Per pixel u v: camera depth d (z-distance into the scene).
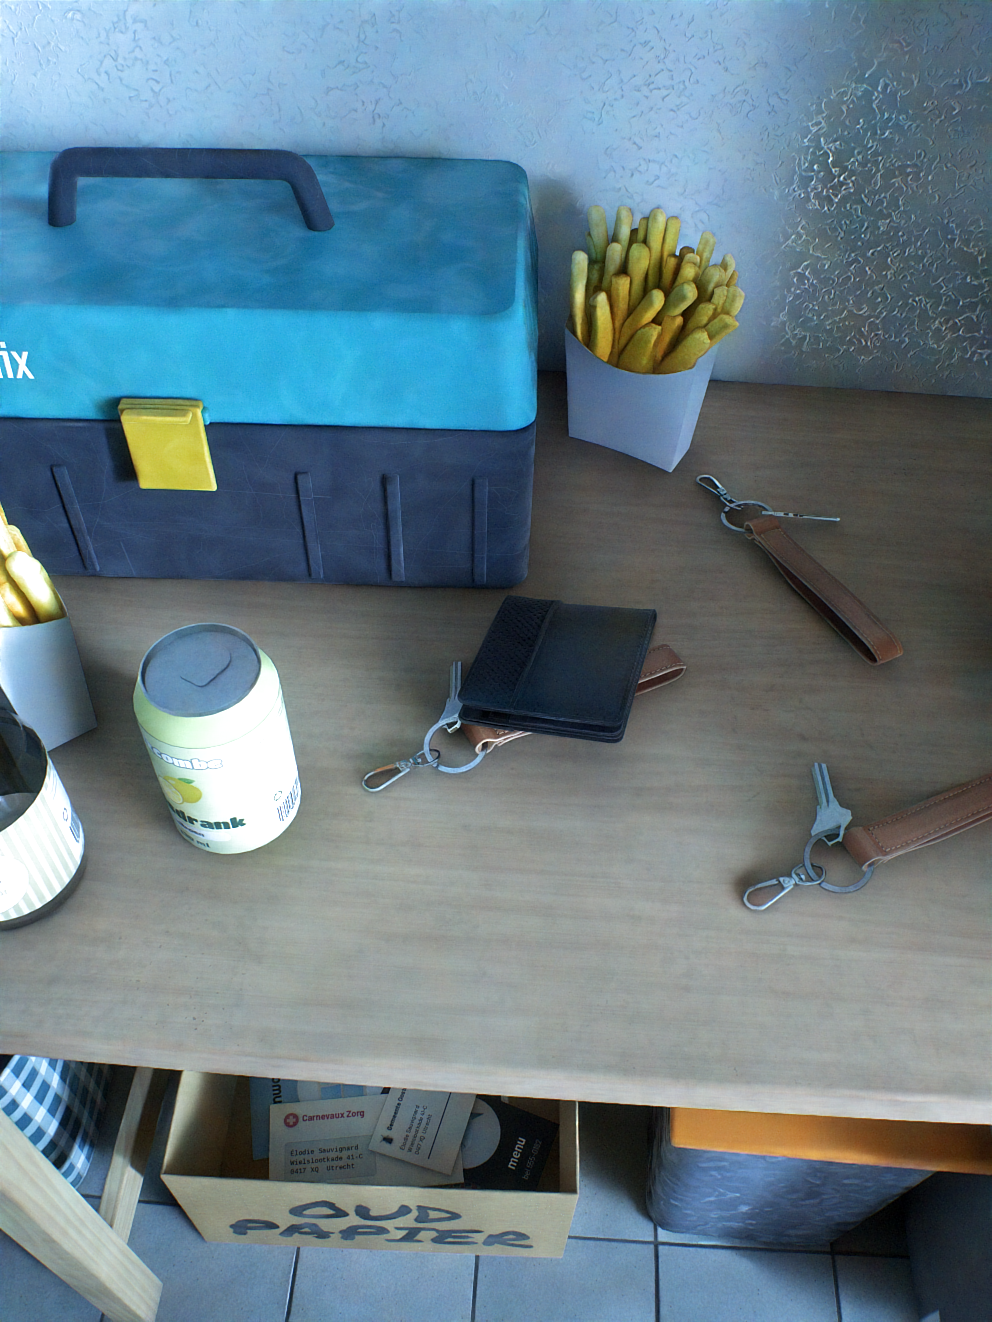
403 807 0.582
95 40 0.690
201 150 0.590
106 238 0.609
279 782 0.531
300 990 0.513
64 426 0.603
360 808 0.581
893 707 0.633
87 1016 0.502
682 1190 1.091
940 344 0.813
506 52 0.682
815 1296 1.191
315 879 0.552
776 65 0.676
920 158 0.712
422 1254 1.215
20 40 0.692
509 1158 1.264
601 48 0.676
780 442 0.796
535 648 0.619
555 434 0.796
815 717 0.627
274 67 0.697
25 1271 1.191
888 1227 1.240
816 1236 1.187
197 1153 1.165
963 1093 0.485
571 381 0.756
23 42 0.692
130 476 0.628
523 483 0.629
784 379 0.846
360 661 0.649
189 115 0.723
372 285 0.578
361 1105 1.299
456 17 0.668
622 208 0.687
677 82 0.688
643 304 0.694
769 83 0.685
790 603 0.687
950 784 0.598
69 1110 1.181
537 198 0.752
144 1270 1.120
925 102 0.686
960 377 0.833
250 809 0.525
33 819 0.492
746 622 0.676
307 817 0.577
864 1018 0.508
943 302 0.788
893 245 0.759
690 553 0.716
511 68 0.689
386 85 0.702
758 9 0.653
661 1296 1.190
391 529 0.650
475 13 0.666
